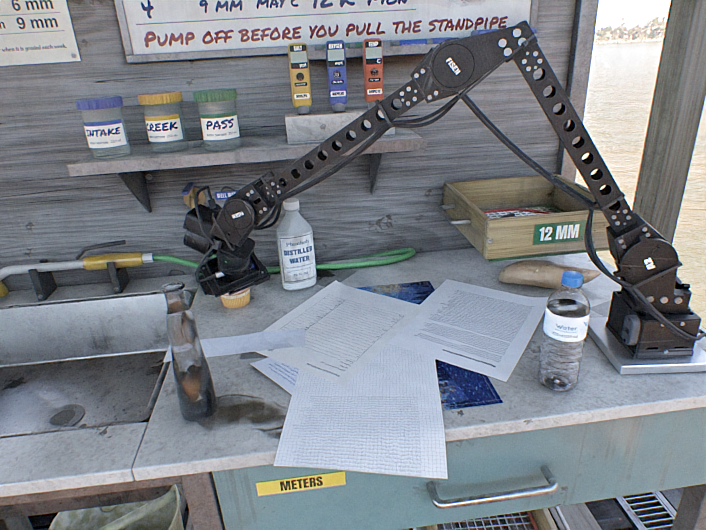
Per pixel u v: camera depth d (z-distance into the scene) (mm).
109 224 1099
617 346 773
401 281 1056
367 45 908
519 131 1126
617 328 792
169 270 1159
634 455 725
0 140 1003
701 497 810
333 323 907
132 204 1087
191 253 1149
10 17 918
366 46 908
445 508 660
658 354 737
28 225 1078
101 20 940
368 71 926
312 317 934
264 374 779
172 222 1114
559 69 1081
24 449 653
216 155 888
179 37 961
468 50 632
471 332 858
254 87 1021
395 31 1003
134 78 987
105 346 1096
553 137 1141
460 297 976
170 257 1077
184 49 970
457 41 630
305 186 763
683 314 726
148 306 1070
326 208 1145
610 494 754
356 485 681
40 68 960
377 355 807
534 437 685
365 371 770
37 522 1590
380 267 1126
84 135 1019
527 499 735
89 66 969
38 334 1065
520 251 918
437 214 1184
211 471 666
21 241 1090
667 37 1218
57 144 1019
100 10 933
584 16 1024
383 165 1120
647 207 1349
